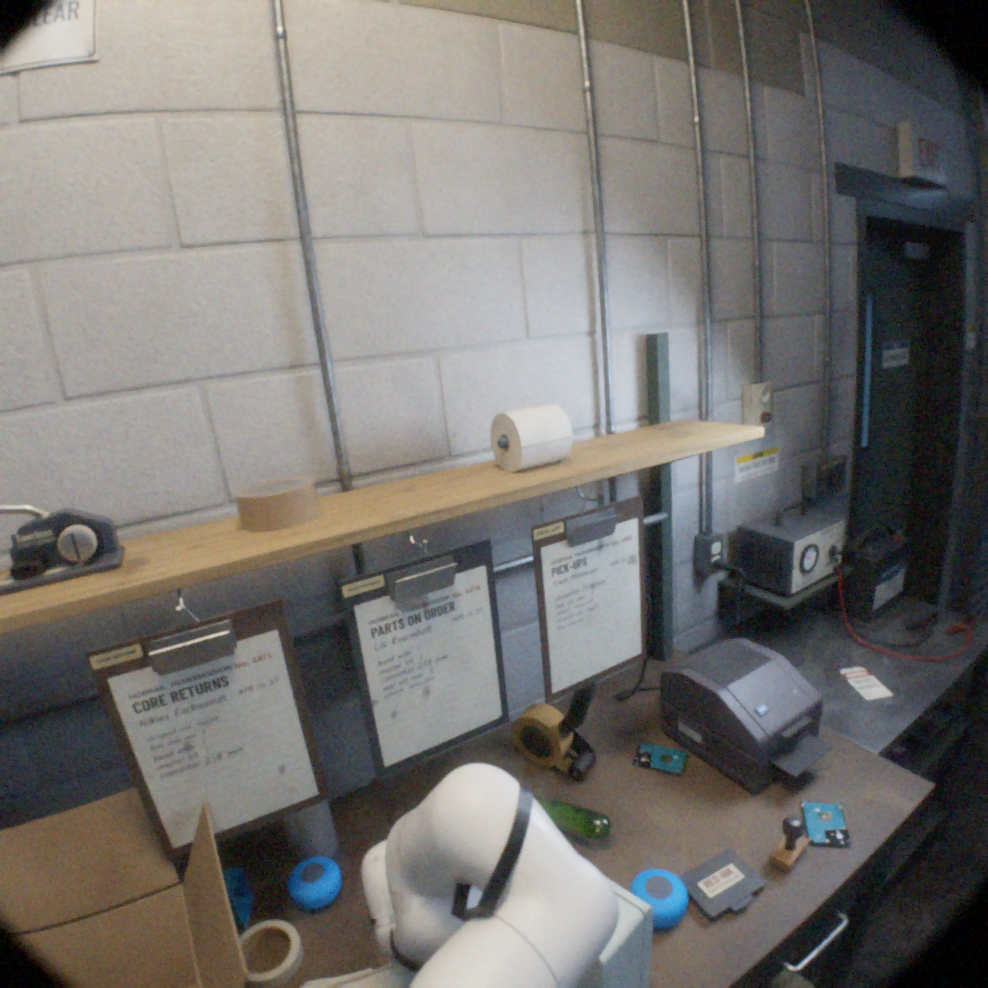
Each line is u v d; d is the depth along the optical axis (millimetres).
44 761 829
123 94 724
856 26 1484
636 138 1160
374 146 912
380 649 765
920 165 1665
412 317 1000
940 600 2450
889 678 1277
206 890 590
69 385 770
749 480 1539
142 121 746
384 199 938
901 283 2069
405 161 942
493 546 1175
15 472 753
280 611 690
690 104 1214
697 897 776
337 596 1028
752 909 756
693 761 1076
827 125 1465
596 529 898
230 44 777
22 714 745
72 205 726
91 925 619
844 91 1486
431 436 1059
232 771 694
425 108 939
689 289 1306
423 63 921
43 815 838
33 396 749
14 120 664
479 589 825
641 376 1280
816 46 1353
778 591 1414
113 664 606
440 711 831
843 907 841
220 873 565
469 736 866
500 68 991
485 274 1052
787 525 1443
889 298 2037
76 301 754
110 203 750
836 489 1684
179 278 814
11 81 645
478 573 819
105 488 817
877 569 1482
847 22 1459
